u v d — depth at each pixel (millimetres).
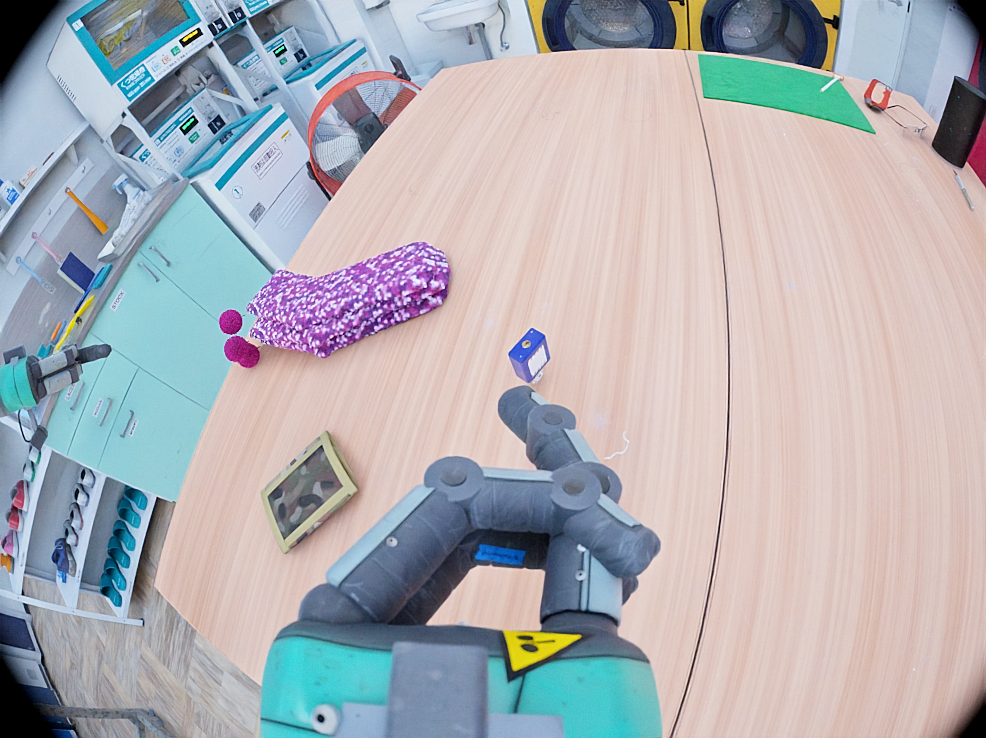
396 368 508
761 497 330
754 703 237
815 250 439
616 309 471
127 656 1111
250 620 383
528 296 511
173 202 1198
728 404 389
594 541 100
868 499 290
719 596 299
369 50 1940
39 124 686
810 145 541
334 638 66
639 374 425
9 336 802
